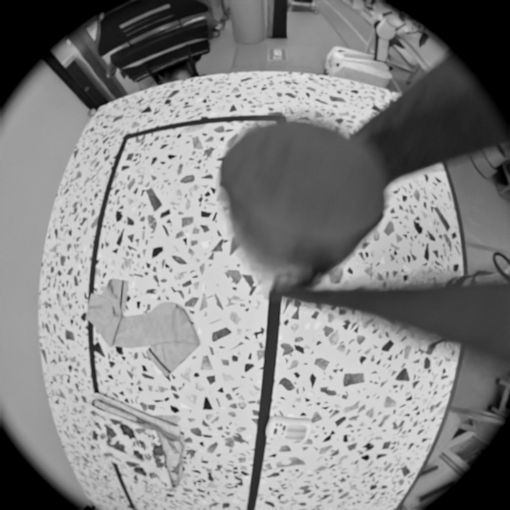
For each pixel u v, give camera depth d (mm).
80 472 340
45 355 408
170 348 379
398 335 347
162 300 397
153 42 556
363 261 374
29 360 356
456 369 315
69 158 494
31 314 397
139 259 413
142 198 433
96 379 386
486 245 1119
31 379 343
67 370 396
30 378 340
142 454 309
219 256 398
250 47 1647
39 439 273
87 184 464
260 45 1645
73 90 373
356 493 285
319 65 1513
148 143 458
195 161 433
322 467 316
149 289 402
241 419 352
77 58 735
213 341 378
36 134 315
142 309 398
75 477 329
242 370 367
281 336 370
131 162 454
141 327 389
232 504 311
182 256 405
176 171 434
